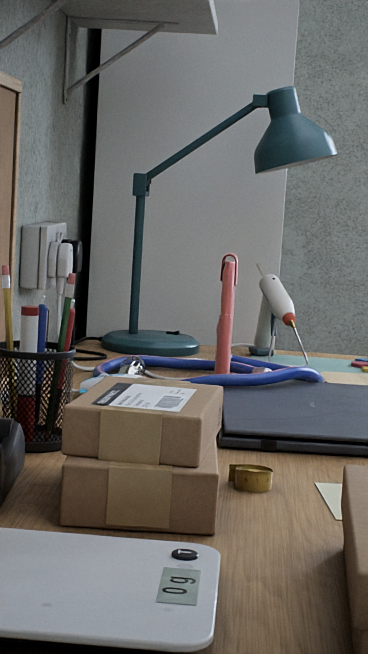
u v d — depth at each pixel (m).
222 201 1.848
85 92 1.866
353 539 0.636
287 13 1.804
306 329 2.583
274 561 0.776
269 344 1.745
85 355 1.649
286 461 1.069
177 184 1.850
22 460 0.969
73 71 1.732
